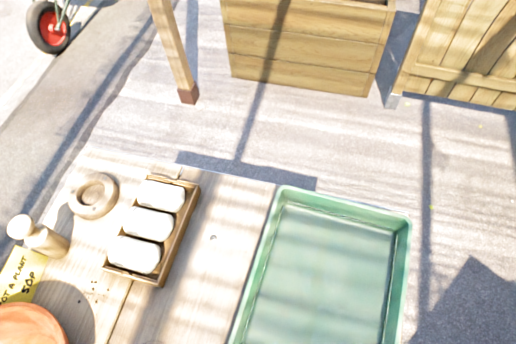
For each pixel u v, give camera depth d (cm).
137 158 73.0
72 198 65.7
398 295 51.2
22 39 225.6
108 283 59.0
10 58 215.2
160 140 172.9
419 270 132.7
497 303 124.3
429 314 123.7
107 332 54.6
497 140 163.8
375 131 169.9
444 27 132.8
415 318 123.3
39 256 60.2
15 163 169.5
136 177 70.4
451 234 139.8
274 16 153.0
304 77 180.0
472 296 126.0
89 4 243.8
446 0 123.3
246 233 62.8
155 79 196.8
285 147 167.2
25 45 222.0
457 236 139.1
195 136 173.3
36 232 54.7
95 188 68.7
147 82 195.8
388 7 137.2
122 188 69.2
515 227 139.7
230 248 61.4
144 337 54.1
